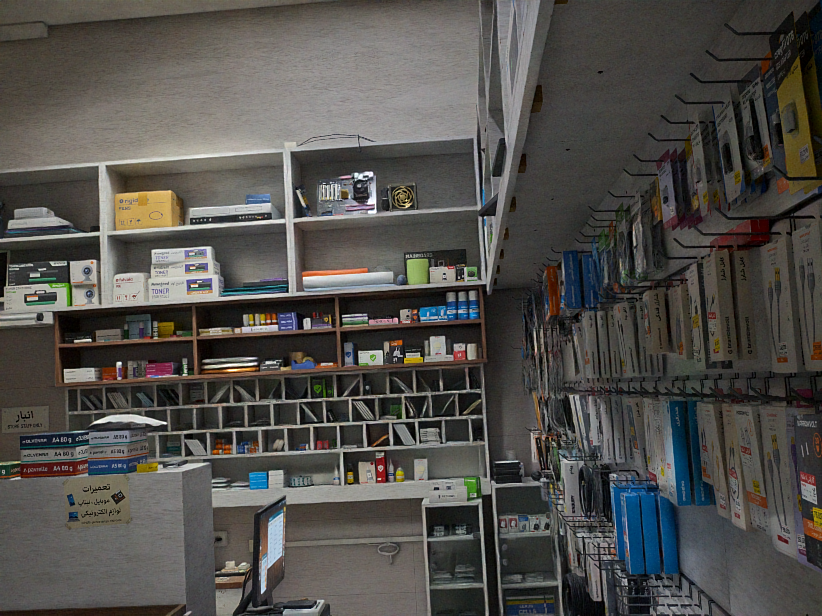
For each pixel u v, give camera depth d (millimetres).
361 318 4605
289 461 4806
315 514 4776
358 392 4817
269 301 4631
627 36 1349
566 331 3289
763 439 1108
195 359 4625
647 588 2006
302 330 4605
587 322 2120
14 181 4965
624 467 2494
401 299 4854
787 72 987
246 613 3298
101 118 5071
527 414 4750
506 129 1934
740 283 1173
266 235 4927
